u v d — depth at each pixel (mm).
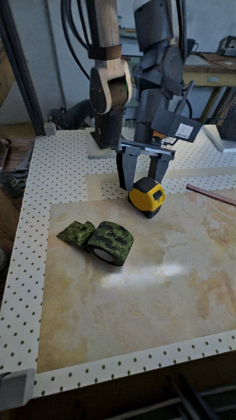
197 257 320
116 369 225
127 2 1319
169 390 805
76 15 1337
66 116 1377
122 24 1414
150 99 292
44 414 737
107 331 246
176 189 424
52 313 254
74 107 1452
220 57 1537
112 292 276
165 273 299
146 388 804
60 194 391
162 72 273
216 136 556
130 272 296
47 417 733
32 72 1677
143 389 801
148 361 231
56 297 267
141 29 259
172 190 421
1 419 487
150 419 674
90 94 390
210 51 1652
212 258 321
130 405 769
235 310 272
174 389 729
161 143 326
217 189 433
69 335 240
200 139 565
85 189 404
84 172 438
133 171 324
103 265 300
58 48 1479
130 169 320
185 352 239
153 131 304
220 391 693
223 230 359
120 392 791
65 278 284
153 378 826
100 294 273
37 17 1401
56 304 261
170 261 313
